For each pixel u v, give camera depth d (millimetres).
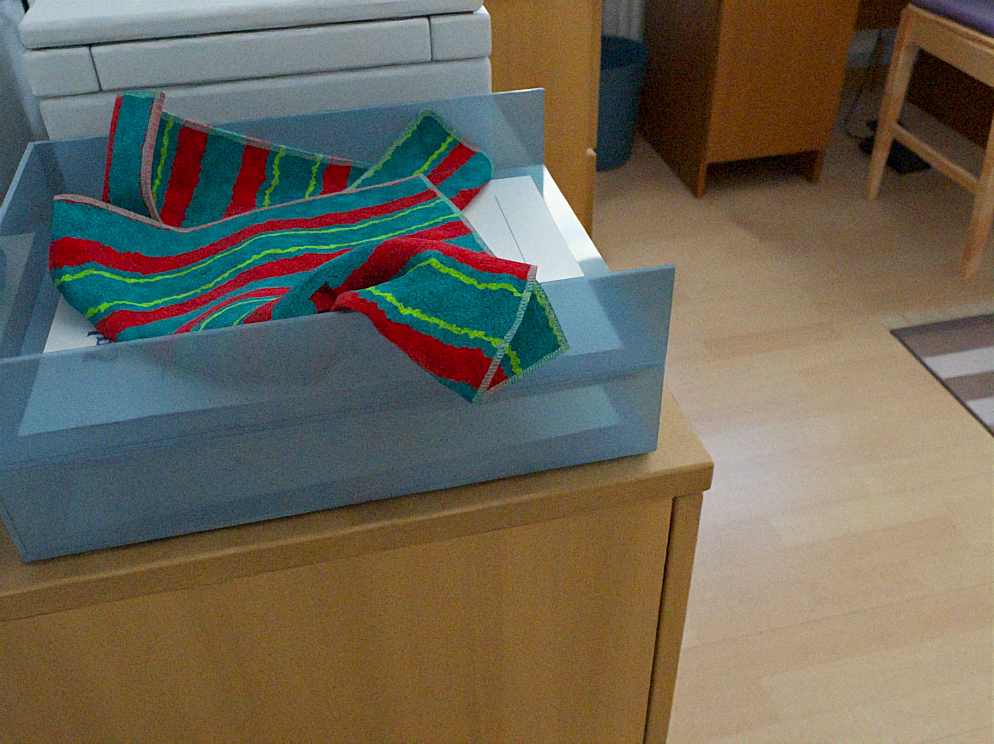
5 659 481
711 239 2074
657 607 582
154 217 565
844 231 2090
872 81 2721
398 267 429
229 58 629
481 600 539
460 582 526
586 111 1214
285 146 613
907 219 2127
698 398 1632
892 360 1707
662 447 524
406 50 650
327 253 536
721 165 2373
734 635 1236
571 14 1135
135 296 514
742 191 2256
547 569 536
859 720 1134
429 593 525
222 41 622
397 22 640
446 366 410
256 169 613
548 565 534
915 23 1942
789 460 1501
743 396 1633
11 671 487
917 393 1629
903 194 2225
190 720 543
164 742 550
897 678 1179
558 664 594
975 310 1829
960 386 1633
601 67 2411
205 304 506
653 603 578
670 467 511
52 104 624
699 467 512
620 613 577
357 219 577
